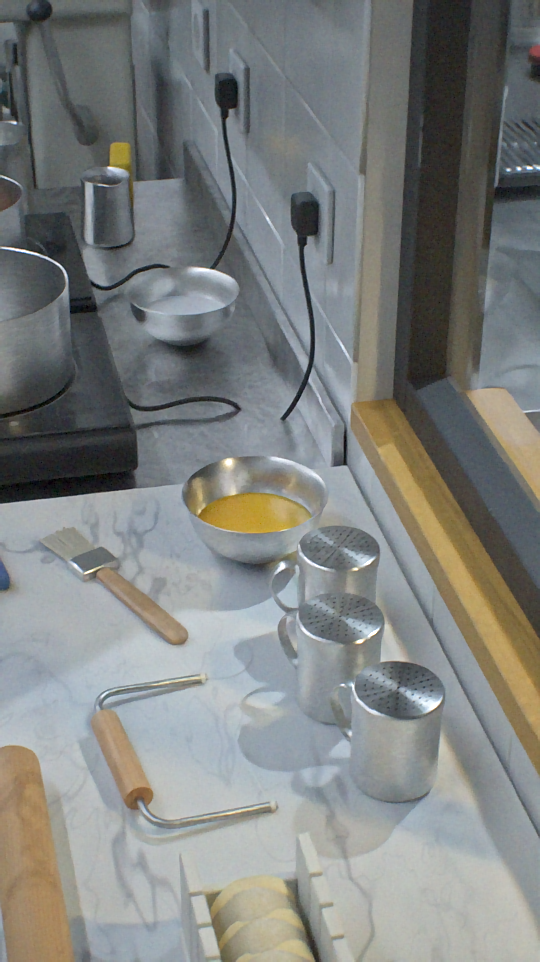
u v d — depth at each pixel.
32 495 1.689
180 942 1.137
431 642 1.444
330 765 1.303
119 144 2.377
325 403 1.740
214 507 1.583
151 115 2.862
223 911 1.086
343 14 1.543
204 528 1.504
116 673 1.403
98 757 1.310
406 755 1.241
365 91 1.511
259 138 1.983
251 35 1.963
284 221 1.895
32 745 1.322
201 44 2.251
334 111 1.615
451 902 1.177
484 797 1.272
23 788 1.213
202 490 1.580
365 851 1.221
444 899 1.179
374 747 1.243
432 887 1.190
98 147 2.607
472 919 1.163
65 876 1.197
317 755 1.313
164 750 1.318
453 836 1.235
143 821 1.247
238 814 1.244
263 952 1.043
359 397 1.681
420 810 1.259
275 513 1.574
